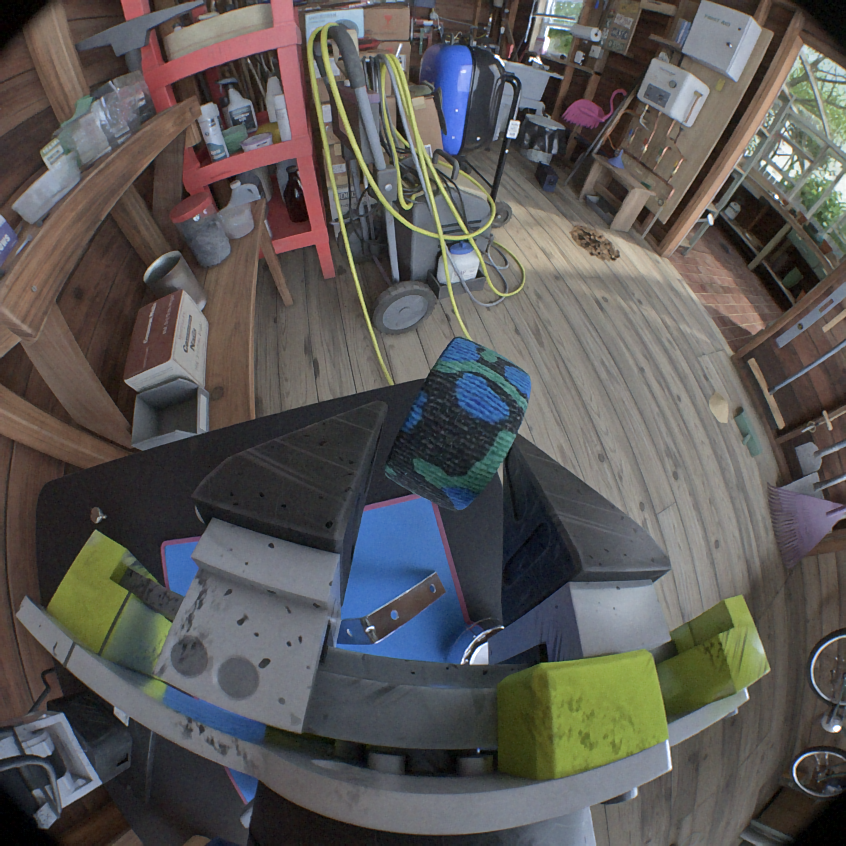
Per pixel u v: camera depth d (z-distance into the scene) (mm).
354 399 262
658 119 1062
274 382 1078
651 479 1021
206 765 117
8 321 90
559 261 1459
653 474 1030
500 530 228
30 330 114
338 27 262
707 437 1115
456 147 1100
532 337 1230
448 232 917
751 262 1959
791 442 1019
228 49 313
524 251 1463
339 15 477
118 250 484
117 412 351
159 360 402
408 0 1311
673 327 1370
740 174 936
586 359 1211
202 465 230
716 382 1255
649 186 1330
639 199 1432
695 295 1545
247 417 499
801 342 855
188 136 404
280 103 575
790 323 900
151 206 604
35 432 221
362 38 548
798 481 891
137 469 221
